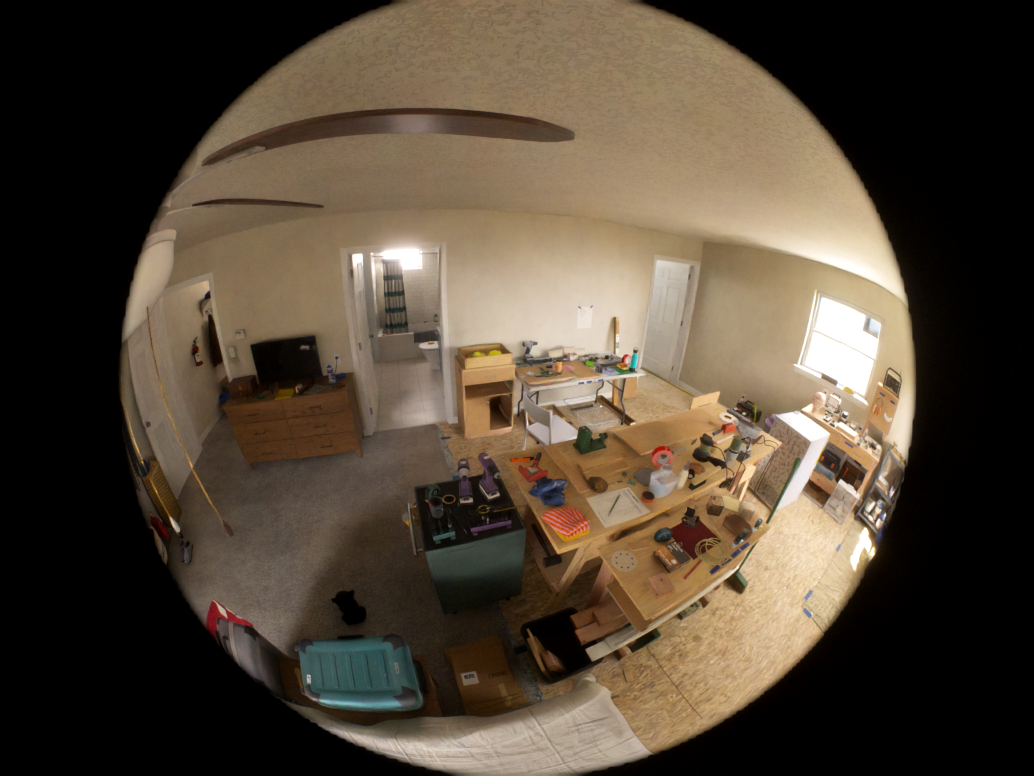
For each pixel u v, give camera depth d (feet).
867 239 2.300
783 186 2.435
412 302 19.883
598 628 4.383
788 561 5.812
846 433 6.811
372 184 4.685
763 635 4.079
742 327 12.304
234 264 7.190
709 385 14.593
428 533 4.551
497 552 4.754
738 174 2.669
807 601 4.342
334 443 9.406
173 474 6.284
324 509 7.725
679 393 15.604
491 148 3.149
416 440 11.254
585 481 5.593
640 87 1.411
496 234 10.133
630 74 1.266
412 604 5.578
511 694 3.850
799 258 8.898
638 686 3.858
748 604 5.035
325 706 2.071
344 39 0.688
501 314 11.403
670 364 16.606
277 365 8.630
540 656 4.152
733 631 4.499
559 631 5.184
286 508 7.458
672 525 4.751
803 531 6.607
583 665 4.446
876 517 5.032
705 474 5.362
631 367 11.552
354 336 9.755
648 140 2.405
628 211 7.790
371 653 2.898
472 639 4.979
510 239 10.373
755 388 12.004
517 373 11.131
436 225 9.323
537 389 10.166
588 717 2.271
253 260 7.451
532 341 12.014
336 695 2.108
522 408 13.374
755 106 1.091
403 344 18.379
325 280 8.704
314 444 9.144
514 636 5.089
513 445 11.267
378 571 6.226
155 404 5.810
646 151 2.746
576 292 12.125
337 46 0.739
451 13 0.703
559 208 8.688
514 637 5.068
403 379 16.120
